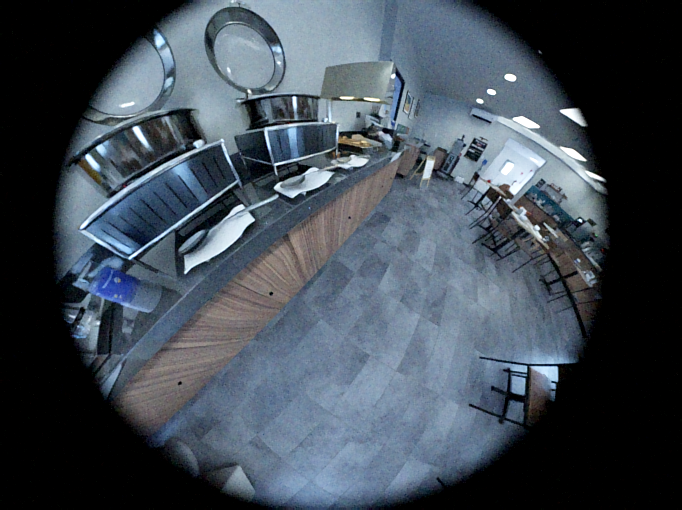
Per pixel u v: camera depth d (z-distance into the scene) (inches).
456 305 35.15
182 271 7.12
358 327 33.83
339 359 27.65
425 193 92.03
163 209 5.36
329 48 14.58
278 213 11.87
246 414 14.33
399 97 56.71
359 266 47.96
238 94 12.45
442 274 44.55
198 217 11.73
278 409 17.01
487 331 25.69
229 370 21.71
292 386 21.90
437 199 87.61
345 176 17.71
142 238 4.60
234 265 9.38
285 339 30.68
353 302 39.13
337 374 24.80
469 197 103.30
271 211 12.08
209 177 7.82
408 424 13.12
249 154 15.64
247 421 13.01
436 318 33.29
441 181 121.01
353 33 13.15
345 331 33.10
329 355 28.40
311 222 22.93
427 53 28.38
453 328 29.85
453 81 44.88
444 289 40.09
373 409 17.60
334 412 17.55
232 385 19.01
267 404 17.49
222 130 14.72
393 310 36.82
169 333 5.02
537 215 58.42
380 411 17.00
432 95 87.62
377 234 58.86
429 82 63.04
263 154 13.20
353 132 43.99
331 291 41.55
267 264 18.46
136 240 4.25
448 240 57.65
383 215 68.30
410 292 40.58
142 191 3.64
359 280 44.26
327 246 36.82
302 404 18.72
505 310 28.62
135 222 3.83
